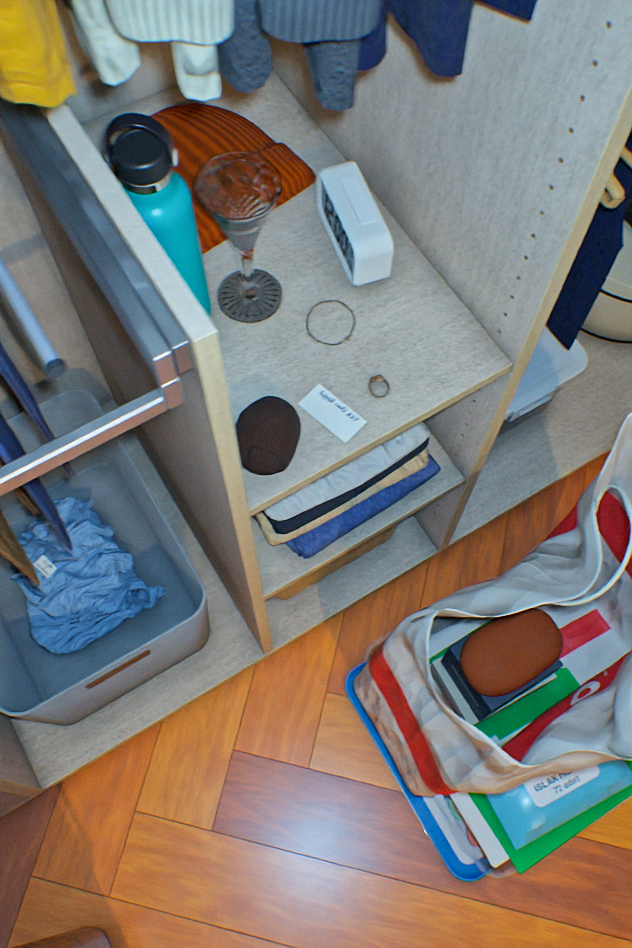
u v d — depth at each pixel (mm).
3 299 1284
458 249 946
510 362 964
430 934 1370
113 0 420
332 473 1126
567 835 1225
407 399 944
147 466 1603
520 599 902
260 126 1105
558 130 705
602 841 1427
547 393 1473
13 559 948
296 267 1015
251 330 979
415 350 970
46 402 1385
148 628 1473
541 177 755
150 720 1416
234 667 1452
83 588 1424
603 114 652
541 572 991
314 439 923
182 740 1488
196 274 893
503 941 1366
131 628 1473
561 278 830
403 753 1170
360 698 1264
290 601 1500
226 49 544
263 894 1391
